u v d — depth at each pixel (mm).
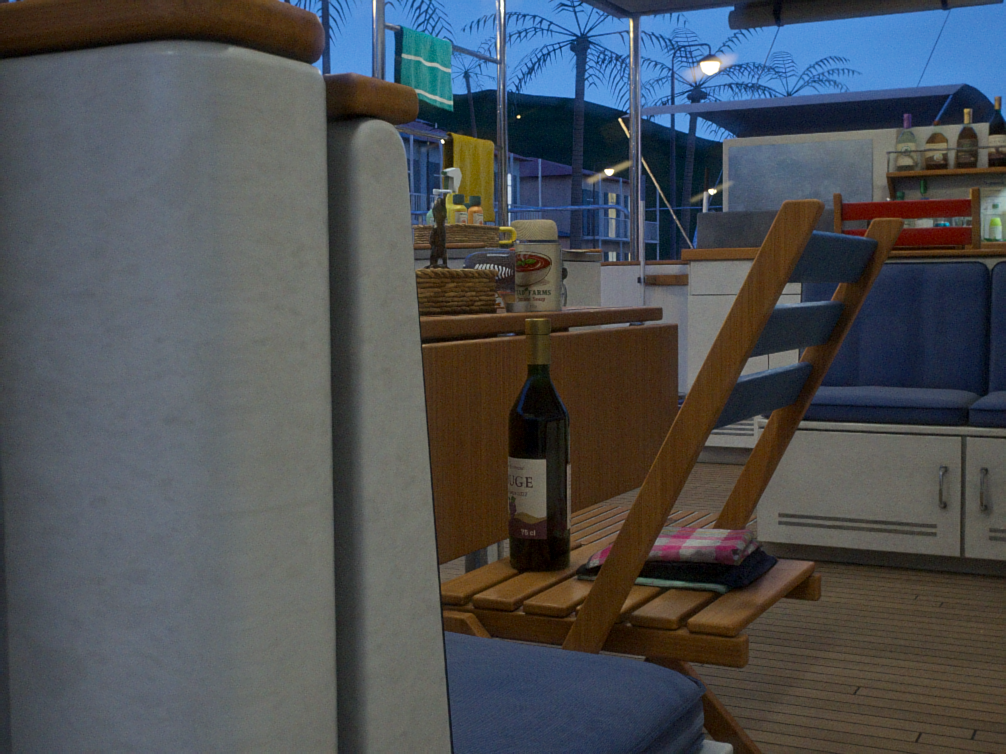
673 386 2576
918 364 3942
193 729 509
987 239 5439
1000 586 3385
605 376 2265
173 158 495
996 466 3429
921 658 2744
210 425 503
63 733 535
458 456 1801
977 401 3498
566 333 2120
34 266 526
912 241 4054
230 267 504
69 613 529
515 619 1428
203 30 496
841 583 3436
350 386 583
